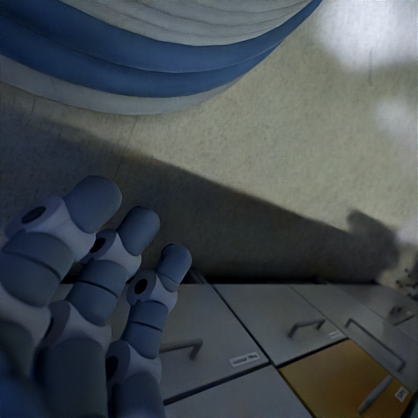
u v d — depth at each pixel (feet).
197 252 2.102
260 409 1.029
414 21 2.321
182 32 0.551
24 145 1.135
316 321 1.814
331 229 3.375
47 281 0.280
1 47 0.581
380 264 5.680
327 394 1.296
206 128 1.616
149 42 0.574
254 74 1.632
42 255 0.281
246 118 1.757
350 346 1.925
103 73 0.694
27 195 1.230
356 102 2.391
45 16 0.471
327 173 2.679
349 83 2.207
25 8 0.453
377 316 2.979
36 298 0.266
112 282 0.391
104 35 0.528
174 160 1.592
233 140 1.781
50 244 0.292
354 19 1.898
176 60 0.634
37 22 0.482
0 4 0.450
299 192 2.546
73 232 0.329
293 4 0.561
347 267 4.474
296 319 1.945
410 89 2.852
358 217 3.711
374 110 2.632
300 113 2.035
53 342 0.298
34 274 0.267
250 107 1.733
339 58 1.998
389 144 3.189
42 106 1.107
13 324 0.226
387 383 1.448
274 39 0.760
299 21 0.780
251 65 0.947
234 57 0.717
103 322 0.366
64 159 1.248
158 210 1.696
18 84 0.778
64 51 0.624
